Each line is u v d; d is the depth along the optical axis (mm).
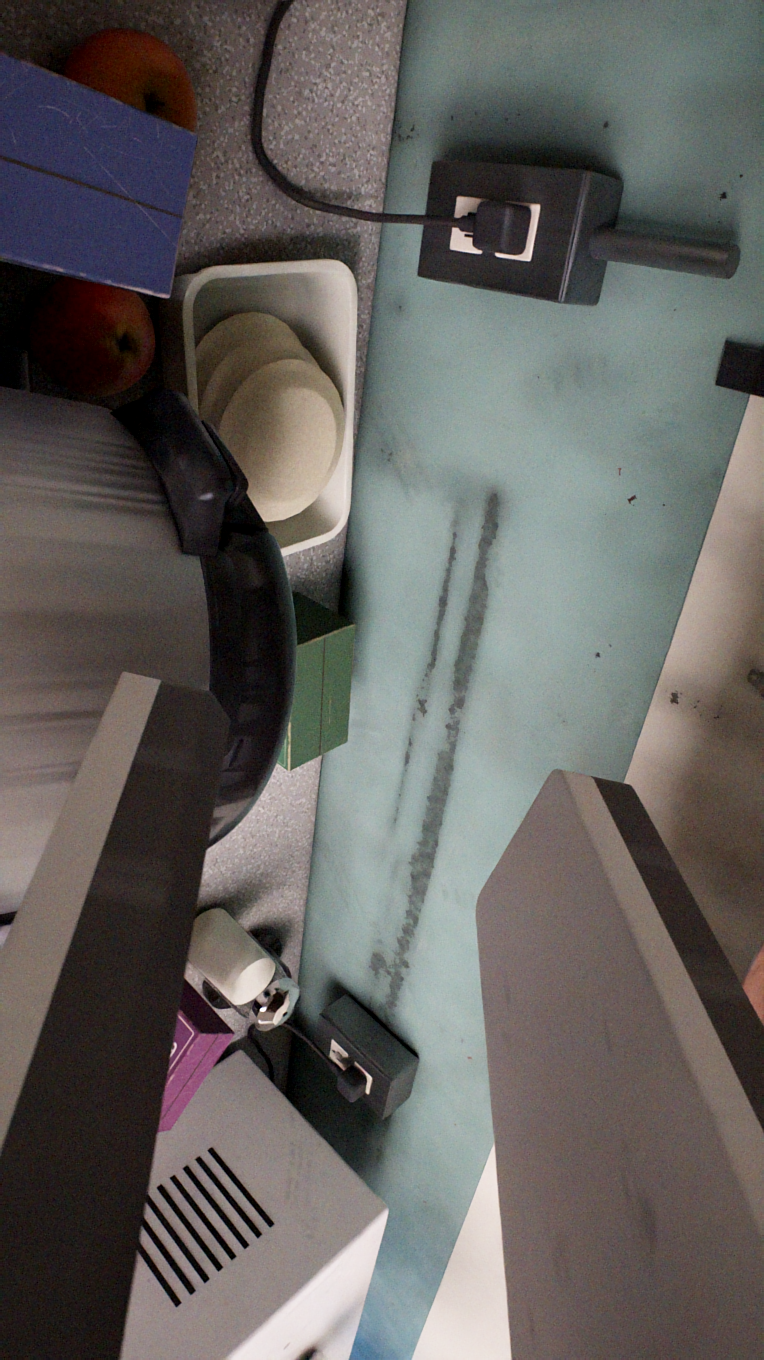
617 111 466
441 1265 990
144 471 343
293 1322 769
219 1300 728
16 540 284
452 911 781
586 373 531
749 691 512
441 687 708
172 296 490
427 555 677
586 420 540
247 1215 800
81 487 313
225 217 515
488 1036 71
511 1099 64
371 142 566
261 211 531
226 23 459
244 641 361
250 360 529
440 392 620
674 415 497
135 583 316
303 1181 837
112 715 58
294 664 389
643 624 553
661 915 56
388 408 662
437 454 639
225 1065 947
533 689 637
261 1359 752
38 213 304
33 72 280
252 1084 930
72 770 304
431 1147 927
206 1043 690
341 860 891
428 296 602
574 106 483
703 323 468
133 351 441
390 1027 916
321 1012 926
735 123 424
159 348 525
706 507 499
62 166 302
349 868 884
